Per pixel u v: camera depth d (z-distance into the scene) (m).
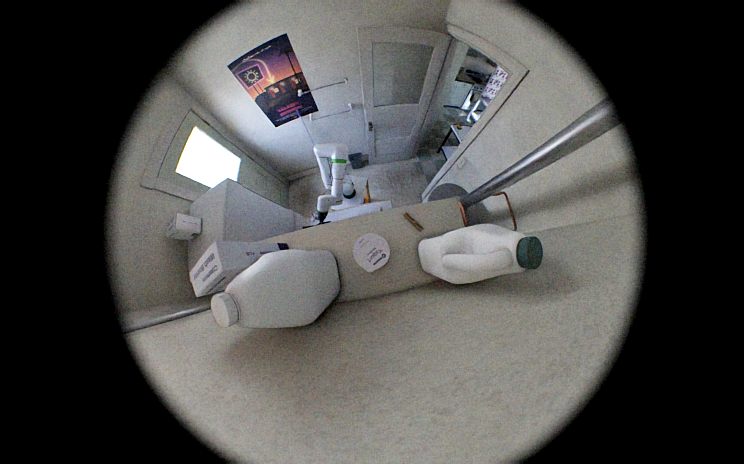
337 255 0.389
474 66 1.593
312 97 1.007
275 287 0.154
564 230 0.301
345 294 0.374
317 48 0.524
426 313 0.217
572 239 0.196
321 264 0.275
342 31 0.425
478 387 0.057
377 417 0.055
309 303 0.197
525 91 0.285
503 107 0.472
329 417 0.055
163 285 0.274
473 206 0.953
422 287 0.362
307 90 0.908
